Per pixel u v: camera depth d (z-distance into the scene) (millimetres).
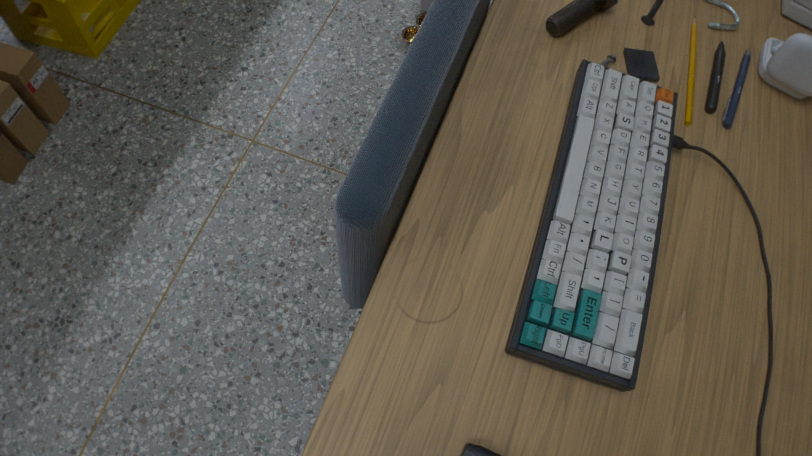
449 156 526
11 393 1079
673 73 595
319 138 1386
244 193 1310
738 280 496
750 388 454
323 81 1460
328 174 1347
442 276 477
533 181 522
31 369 1104
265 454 1080
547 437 428
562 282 451
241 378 1137
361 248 448
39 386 1092
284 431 1101
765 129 574
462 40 493
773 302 489
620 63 593
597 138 510
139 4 1535
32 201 1261
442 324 460
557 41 598
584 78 555
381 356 445
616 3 606
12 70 1164
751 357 466
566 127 523
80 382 1104
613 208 480
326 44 1513
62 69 1424
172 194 1296
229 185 1316
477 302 470
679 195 529
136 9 1526
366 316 458
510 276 481
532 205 512
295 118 1406
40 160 1307
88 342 1140
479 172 522
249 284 1221
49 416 1069
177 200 1290
